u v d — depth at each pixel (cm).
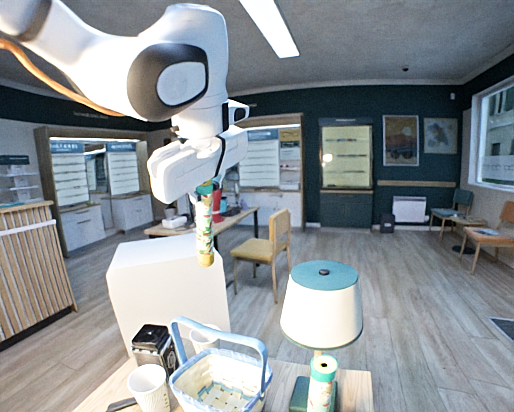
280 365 58.1
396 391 111.0
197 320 111.0
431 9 174.1
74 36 21.7
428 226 398.3
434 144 369.4
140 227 491.2
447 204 380.8
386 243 352.7
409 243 343.9
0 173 263.6
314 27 217.4
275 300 214.8
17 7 17.6
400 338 153.0
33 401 109.2
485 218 287.0
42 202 161.3
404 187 401.6
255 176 477.8
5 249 140.8
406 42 232.8
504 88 259.9
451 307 177.3
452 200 376.5
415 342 146.0
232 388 48.6
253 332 176.9
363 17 192.7
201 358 49.5
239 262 314.4
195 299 109.0
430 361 127.1
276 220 209.0
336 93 406.0
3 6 17.1
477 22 190.6
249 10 182.0
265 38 236.9
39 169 306.7
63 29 20.6
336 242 373.5
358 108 399.9
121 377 51.5
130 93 21.3
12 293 143.3
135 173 505.7
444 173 373.2
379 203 421.3
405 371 123.3
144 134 487.0
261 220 456.0
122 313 94.9
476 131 318.6
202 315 111.7
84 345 150.1
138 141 495.7
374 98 387.4
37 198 279.0
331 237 399.0
